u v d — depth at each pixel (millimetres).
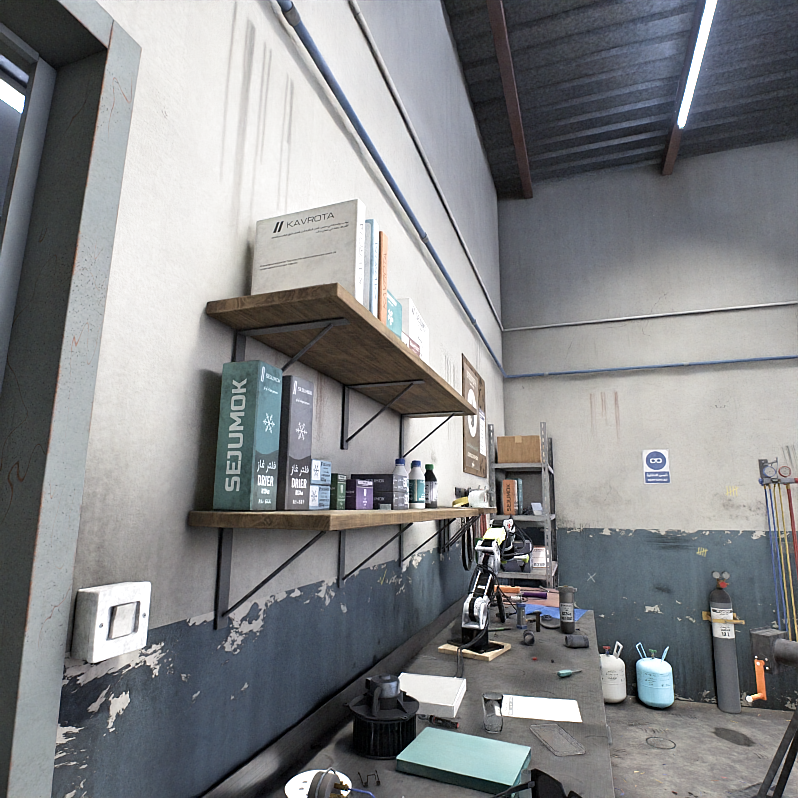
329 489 1105
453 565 2503
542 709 1342
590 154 4426
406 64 2205
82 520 651
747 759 2848
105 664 668
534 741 1159
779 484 3554
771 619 3652
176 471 812
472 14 3158
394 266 1898
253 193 1056
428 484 1773
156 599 758
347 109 1466
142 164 777
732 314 4108
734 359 4010
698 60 3212
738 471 3895
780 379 3912
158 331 792
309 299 825
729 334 4089
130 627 664
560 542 4225
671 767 2776
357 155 1611
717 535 3864
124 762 685
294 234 980
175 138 847
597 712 1323
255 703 967
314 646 1190
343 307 856
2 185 2230
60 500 620
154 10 812
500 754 1048
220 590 881
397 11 2121
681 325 4221
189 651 814
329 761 1061
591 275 4544
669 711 3550
